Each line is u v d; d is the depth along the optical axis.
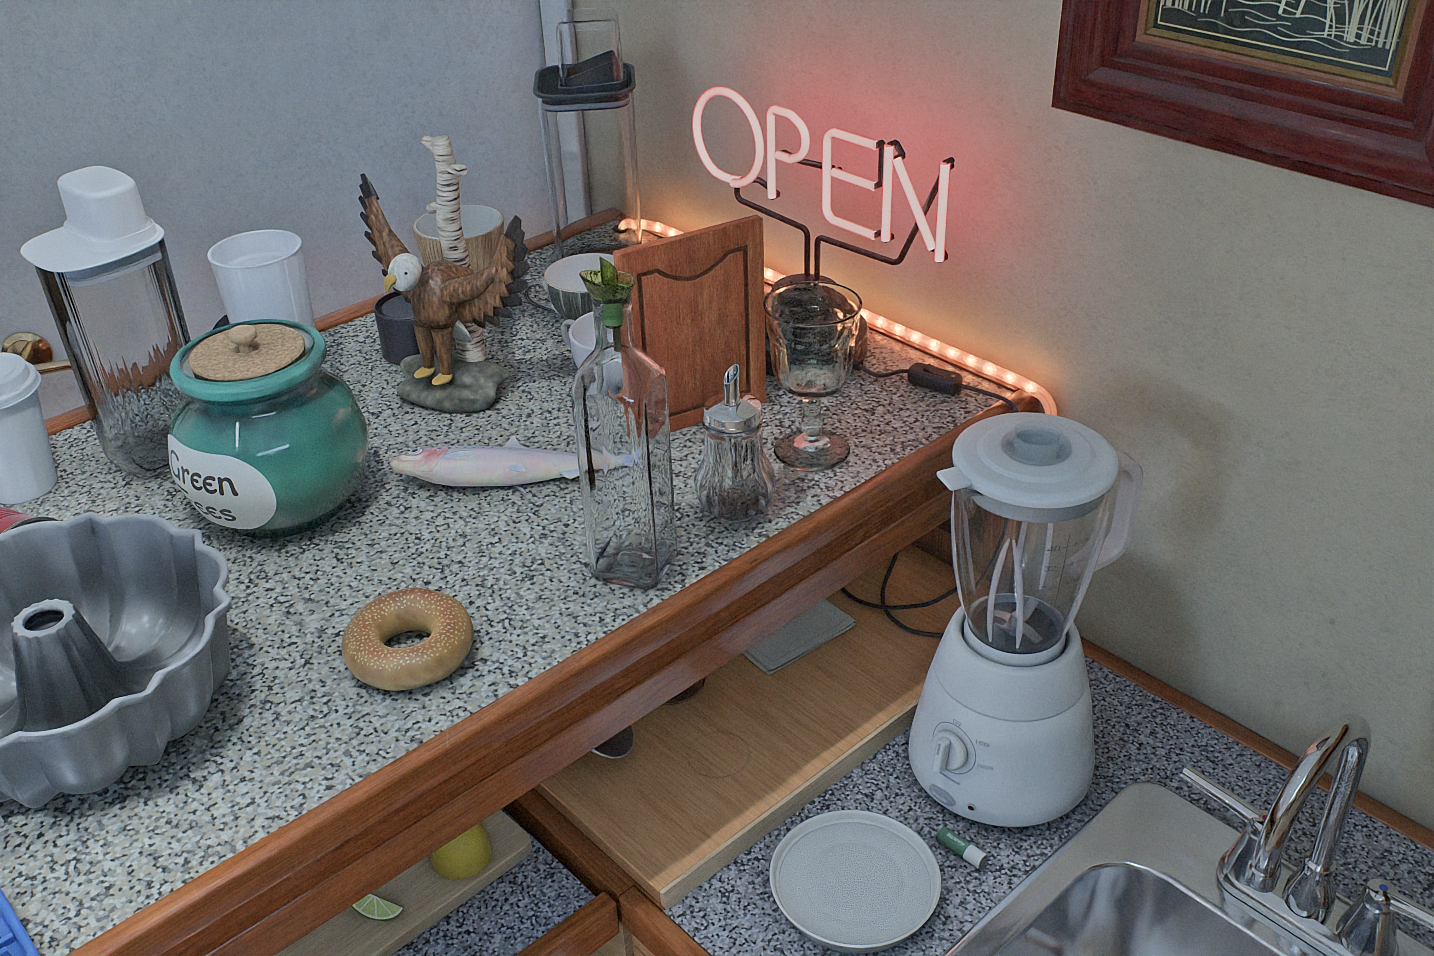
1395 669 1.202
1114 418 1.326
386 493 1.275
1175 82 1.069
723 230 1.258
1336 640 1.237
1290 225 1.108
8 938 0.856
